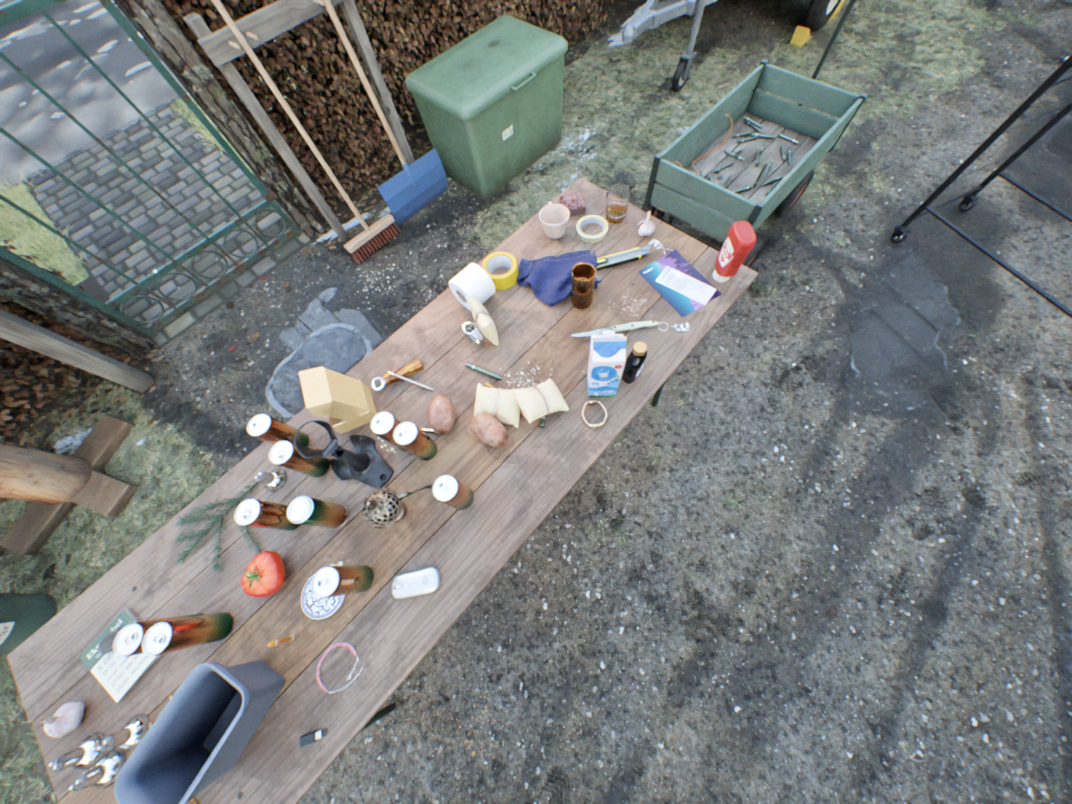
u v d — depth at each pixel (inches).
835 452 64.31
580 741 51.41
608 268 45.66
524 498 35.44
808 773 48.58
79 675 32.18
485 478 36.46
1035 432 63.35
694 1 91.24
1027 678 50.84
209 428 74.59
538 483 35.91
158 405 77.54
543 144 97.30
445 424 37.03
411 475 37.09
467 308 44.69
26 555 67.04
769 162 75.52
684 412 69.03
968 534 58.05
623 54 116.37
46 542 67.47
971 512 59.23
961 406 65.94
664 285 44.03
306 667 31.34
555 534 62.19
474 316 40.71
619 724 51.84
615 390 37.26
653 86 108.85
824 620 54.94
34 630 59.92
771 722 50.82
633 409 38.21
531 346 42.05
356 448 37.50
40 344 63.15
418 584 32.33
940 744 48.82
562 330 42.58
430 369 41.76
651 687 53.21
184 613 33.54
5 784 54.11
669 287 43.85
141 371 78.74
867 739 49.49
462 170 91.73
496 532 34.40
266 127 67.93
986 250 68.40
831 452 64.35
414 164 86.19
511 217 91.95
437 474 36.95
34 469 63.14
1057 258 76.47
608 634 56.09
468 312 44.50
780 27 116.09
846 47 109.30
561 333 42.43
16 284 62.88
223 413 75.73
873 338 72.29
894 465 62.81
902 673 51.93
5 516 70.23
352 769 51.95
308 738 29.05
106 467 72.78
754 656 53.81
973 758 48.10
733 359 72.59
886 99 98.90
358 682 30.54
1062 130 90.42
